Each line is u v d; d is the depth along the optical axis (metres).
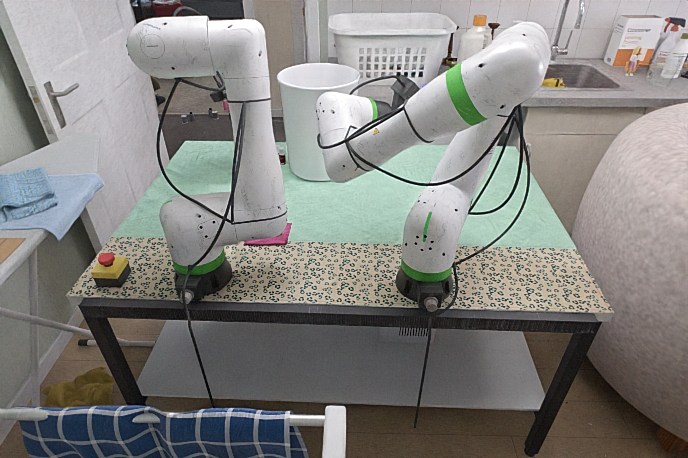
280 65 3.863
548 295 1.191
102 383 1.799
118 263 1.216
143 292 1.203
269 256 1.325
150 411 0.632
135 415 0.629
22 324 1.740
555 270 1.273
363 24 2.193
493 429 1.667
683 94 1.972
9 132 1.662
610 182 1.462
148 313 1.176
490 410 1.730
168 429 0.625
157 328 2.067
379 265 1.291
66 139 1.650
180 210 1.081
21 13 1.539
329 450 0.587
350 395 1.522
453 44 2.404
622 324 1.413
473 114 0.870
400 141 0.980
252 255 1.329
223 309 1.156
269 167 1.081
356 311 1.150
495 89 0.820
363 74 2.032
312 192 1.618
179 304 1.171
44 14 1.662
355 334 1.738
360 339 1.718
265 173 1.077
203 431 0.625
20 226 1.200
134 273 1.265
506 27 2.348
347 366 1.617
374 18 2.181
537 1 2.274
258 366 1.618
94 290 1.209
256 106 1.029
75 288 1.216
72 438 0.633
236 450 0.646
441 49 1.974
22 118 1.727
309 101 1.479
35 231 1.185
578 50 2.407
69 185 1.373
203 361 1.636
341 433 0.606
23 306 1.744
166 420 0.621
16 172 1.415
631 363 1.440
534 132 2.079
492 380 1.569
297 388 1.544
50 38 1.695
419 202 1.120
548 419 1.445
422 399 1.509
